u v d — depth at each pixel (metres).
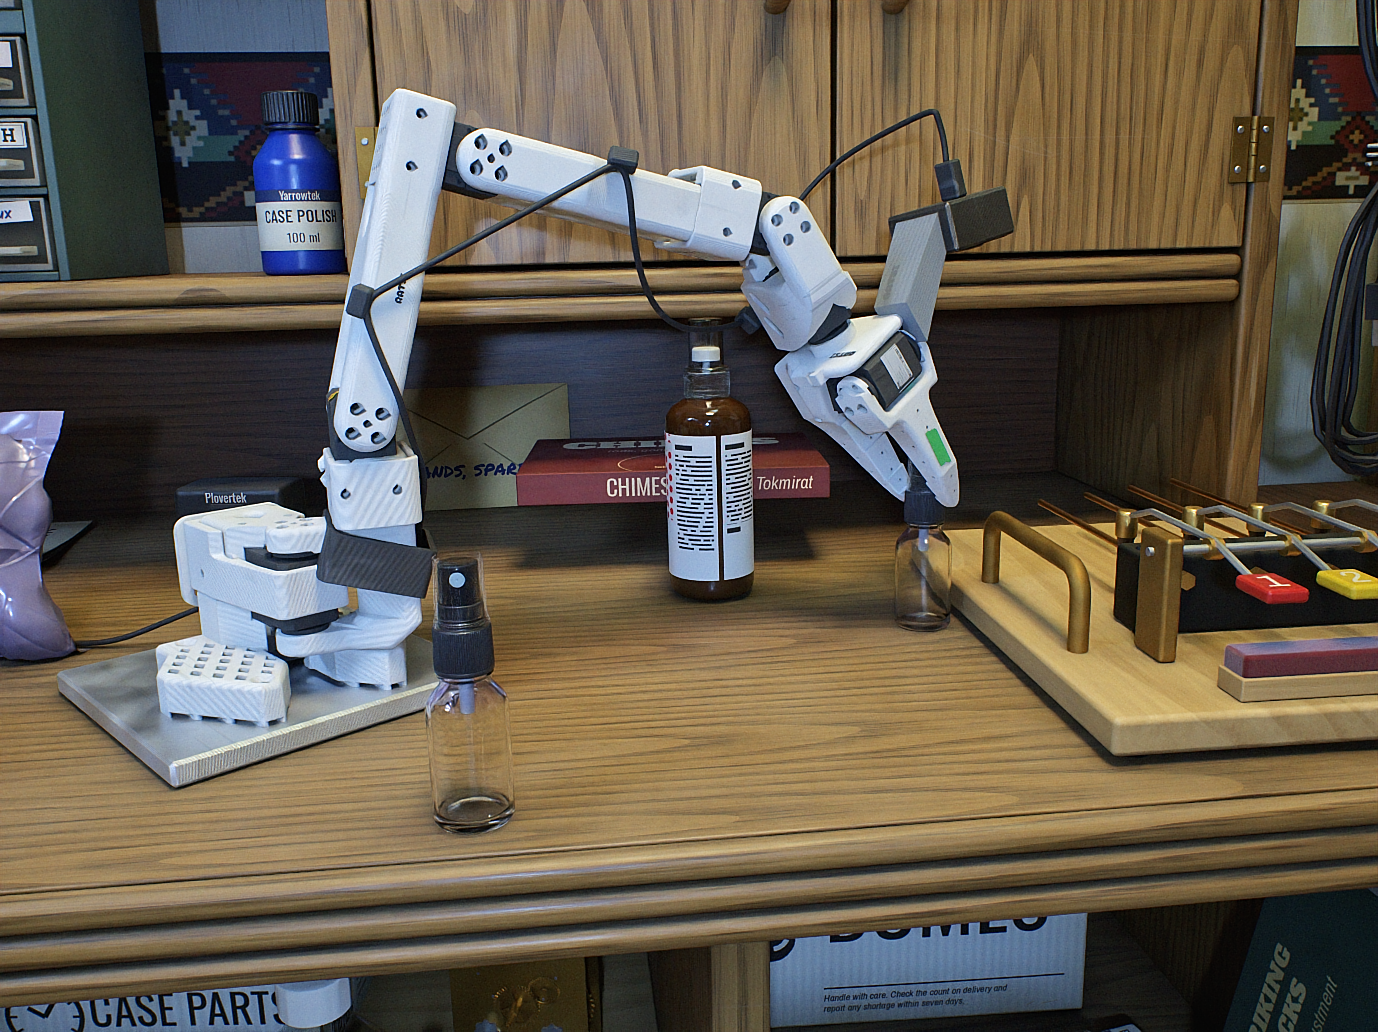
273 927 0.378
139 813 0.425
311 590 0.488
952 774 0.441
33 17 0.635
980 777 0.438
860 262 0.698
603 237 0.669
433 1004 0.797
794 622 0.622
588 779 0.444
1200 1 0.679
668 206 0.496
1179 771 0.439
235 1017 0.713
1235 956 0.757
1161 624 0.490
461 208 0.657
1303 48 0.992
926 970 0.797
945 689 0.524
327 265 0.678
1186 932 0.817
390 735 0.488
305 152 0.662
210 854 0.394
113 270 0.731
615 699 0.522
